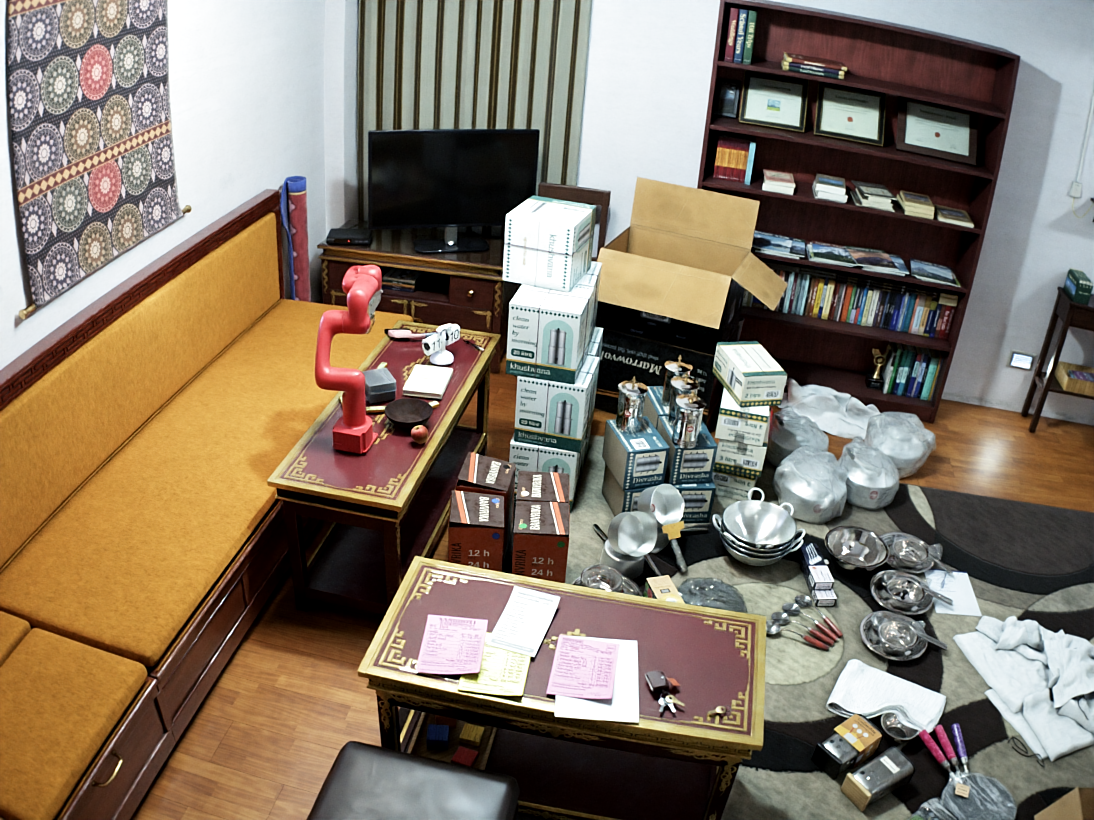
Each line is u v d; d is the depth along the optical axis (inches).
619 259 171.49
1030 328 192.66
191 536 116.37
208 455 133.03
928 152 171.30
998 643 129.59
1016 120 171.14
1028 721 117.37
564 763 105.74
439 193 186.79
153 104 129.07
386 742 98.33
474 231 209.36
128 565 109.92
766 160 186.41
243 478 128.81
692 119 185.96
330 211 206.64
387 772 88.28
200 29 137.71
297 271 186.27
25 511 109.24
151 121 129.64
